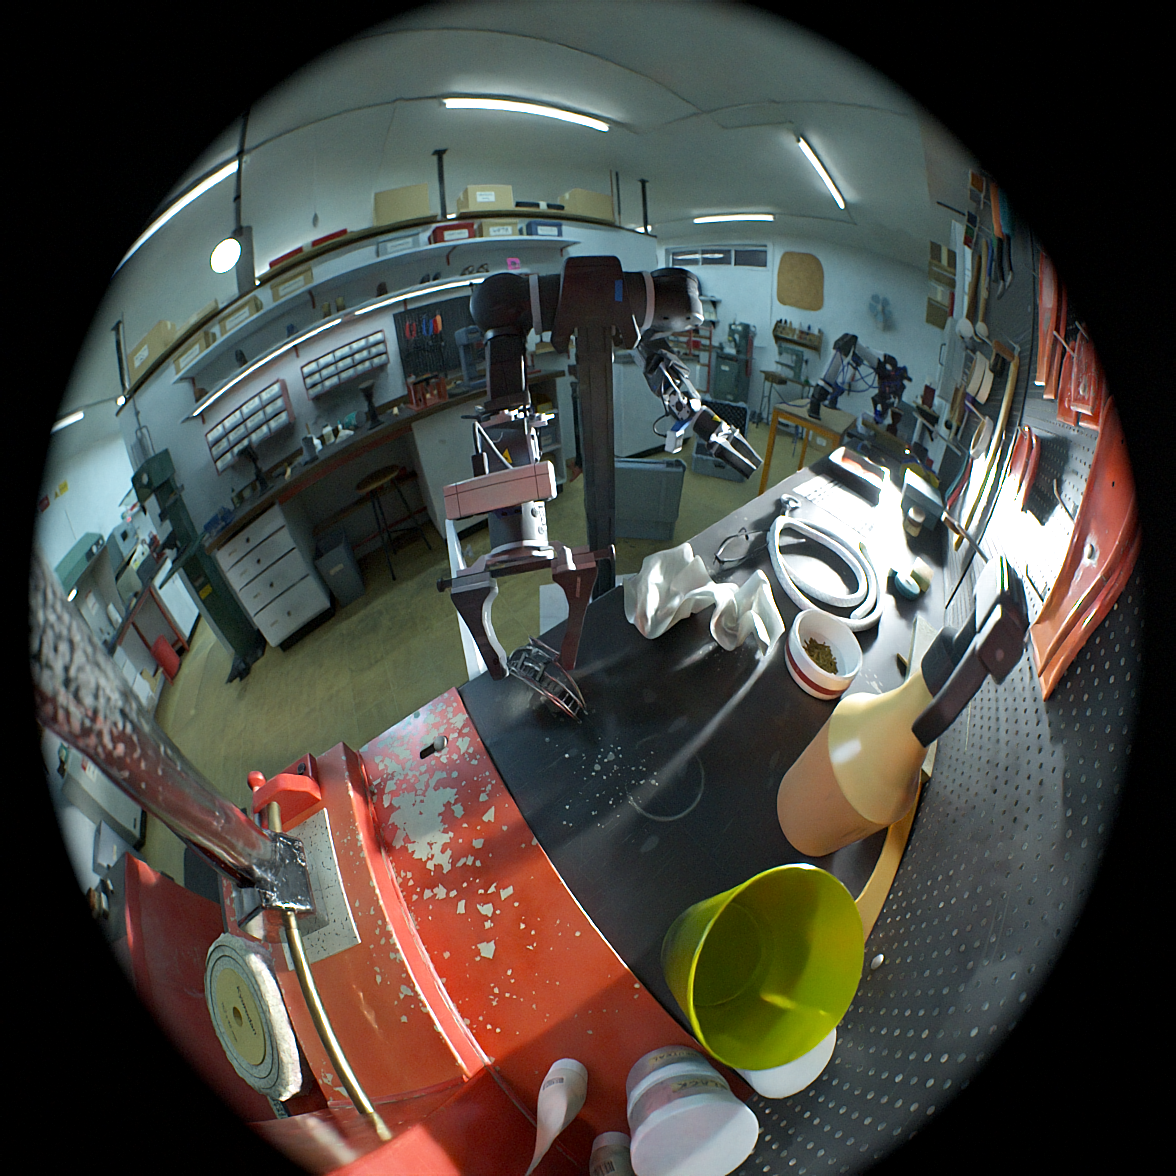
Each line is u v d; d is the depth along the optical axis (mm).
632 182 1696
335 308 1160
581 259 344
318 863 166
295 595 1449
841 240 1590
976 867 62
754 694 308
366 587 1927
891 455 975
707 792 250
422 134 551
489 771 267
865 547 447
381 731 1223
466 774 265
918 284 1179
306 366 1165
